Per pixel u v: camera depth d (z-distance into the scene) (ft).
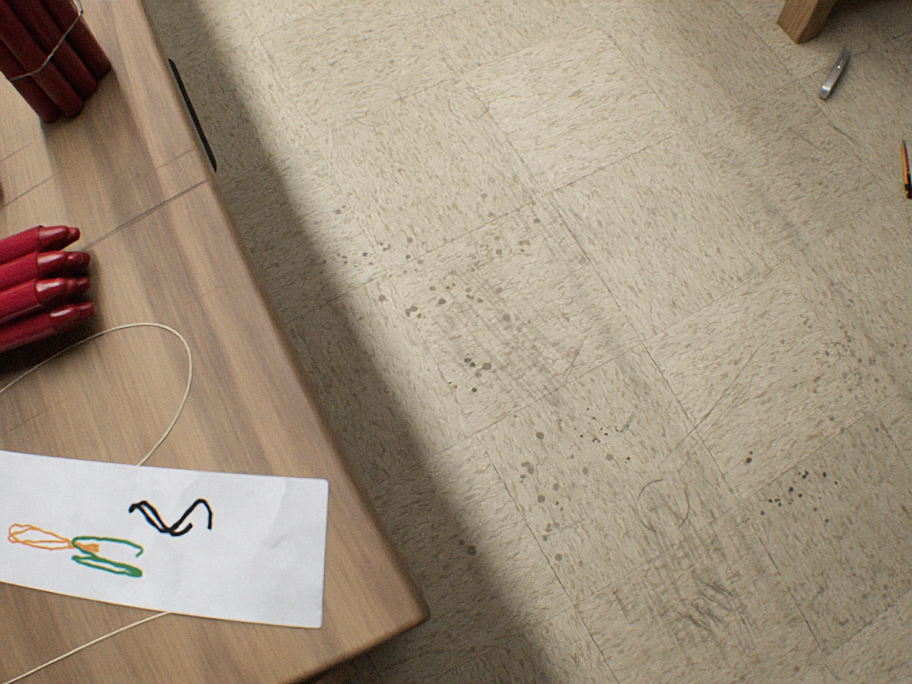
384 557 0.894
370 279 4.151
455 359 3.992
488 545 3.669
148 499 0.915
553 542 3.667
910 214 4.253
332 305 4.105
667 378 3.936
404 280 4.145
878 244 4.183
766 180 4.331
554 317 4.060
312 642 0.859
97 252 1.039
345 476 0.929
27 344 0.993
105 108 1.128
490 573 3.622
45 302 0.903
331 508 0.915
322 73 4.636
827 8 4.397
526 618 3.543
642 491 3.741
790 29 4.662
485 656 3.483
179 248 1.037
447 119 4.491
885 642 3.402
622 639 3.492
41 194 1.078
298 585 0.879
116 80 1.148
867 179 4.336
